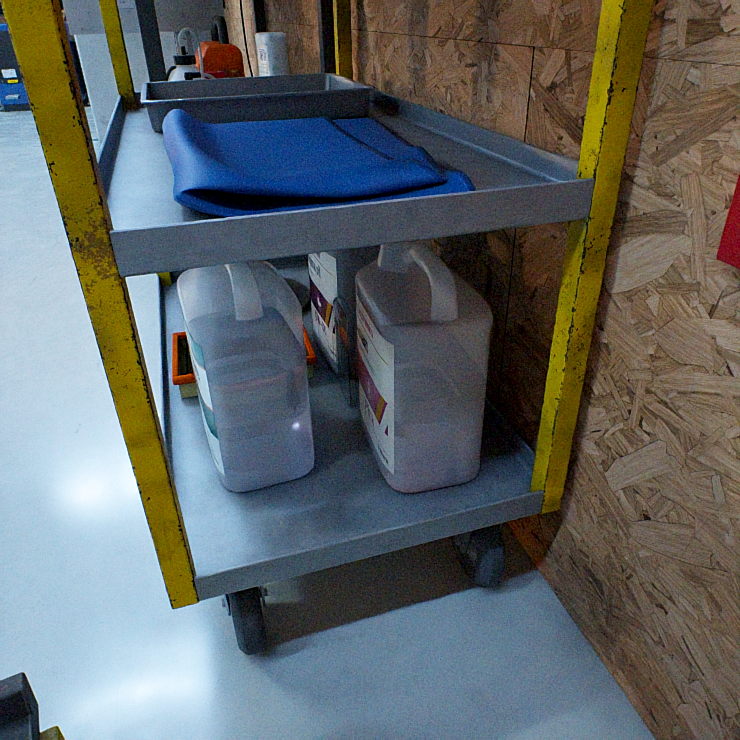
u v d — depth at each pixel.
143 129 0.926
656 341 0.536
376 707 0.670
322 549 0.627
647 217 0.521
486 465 0.769
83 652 0.735
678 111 0.470
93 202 0.405
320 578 0.823
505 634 0.745
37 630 0.763
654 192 0.508
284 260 1.366
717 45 0.428
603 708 0.664
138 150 0.788
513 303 0.770
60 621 0.774
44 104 0.371
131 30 2.066
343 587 0.810
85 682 0.703
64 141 0.383
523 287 0.740
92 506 0.952
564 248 0.645
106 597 0.804
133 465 0.511
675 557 0.560
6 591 0.815
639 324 0.553
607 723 0.651
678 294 0.502
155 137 0.866
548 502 0.699
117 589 0.814
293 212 0.450
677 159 0.479
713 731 0.550
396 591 0.802
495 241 0.788
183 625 0.765
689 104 0.459
